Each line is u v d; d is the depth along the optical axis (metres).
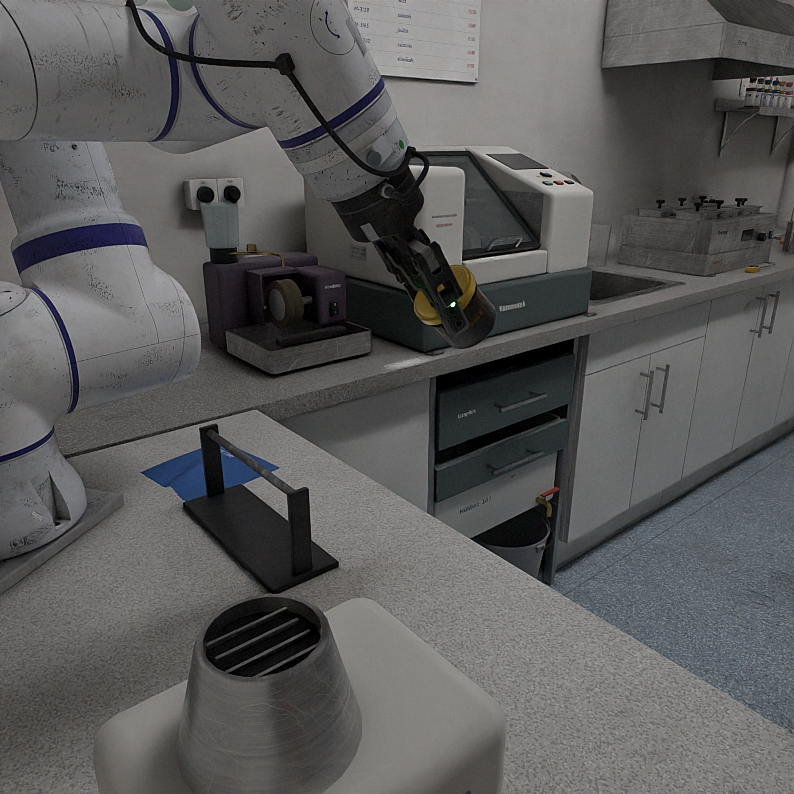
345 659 0.417
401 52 1.925
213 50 0.510
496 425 1.767
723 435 2.710
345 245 1.667
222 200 1.684
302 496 0.705
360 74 0.508
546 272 1.760
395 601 0.704
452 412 1.642
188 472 0.962
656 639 1.962
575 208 1.751
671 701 0.578
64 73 0.468
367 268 1.617
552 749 0.532
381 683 0.398
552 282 1.744
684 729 0.550
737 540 2.451
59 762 0.521
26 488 0.758
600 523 2.260
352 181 0.542
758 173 3.519
